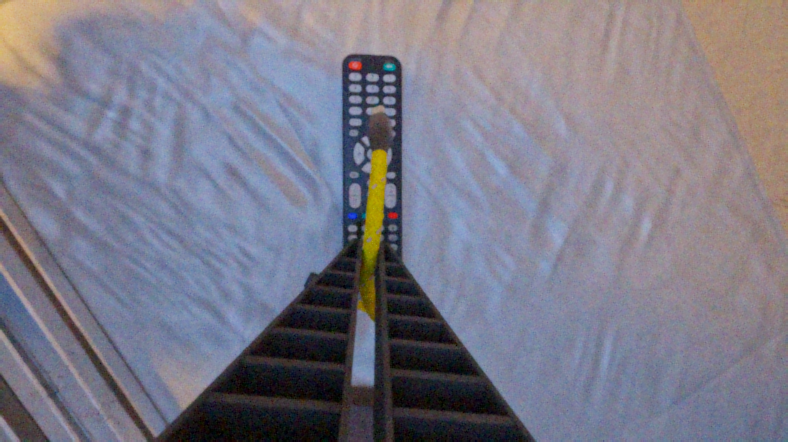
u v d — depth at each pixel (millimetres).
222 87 274
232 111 275
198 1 269
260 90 277
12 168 259
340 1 281
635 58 314
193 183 274
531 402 316
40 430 251
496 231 305
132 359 274
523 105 303
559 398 319
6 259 230
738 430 343
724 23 297
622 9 310
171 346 277
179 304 276
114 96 265
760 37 280
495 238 305
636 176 319
